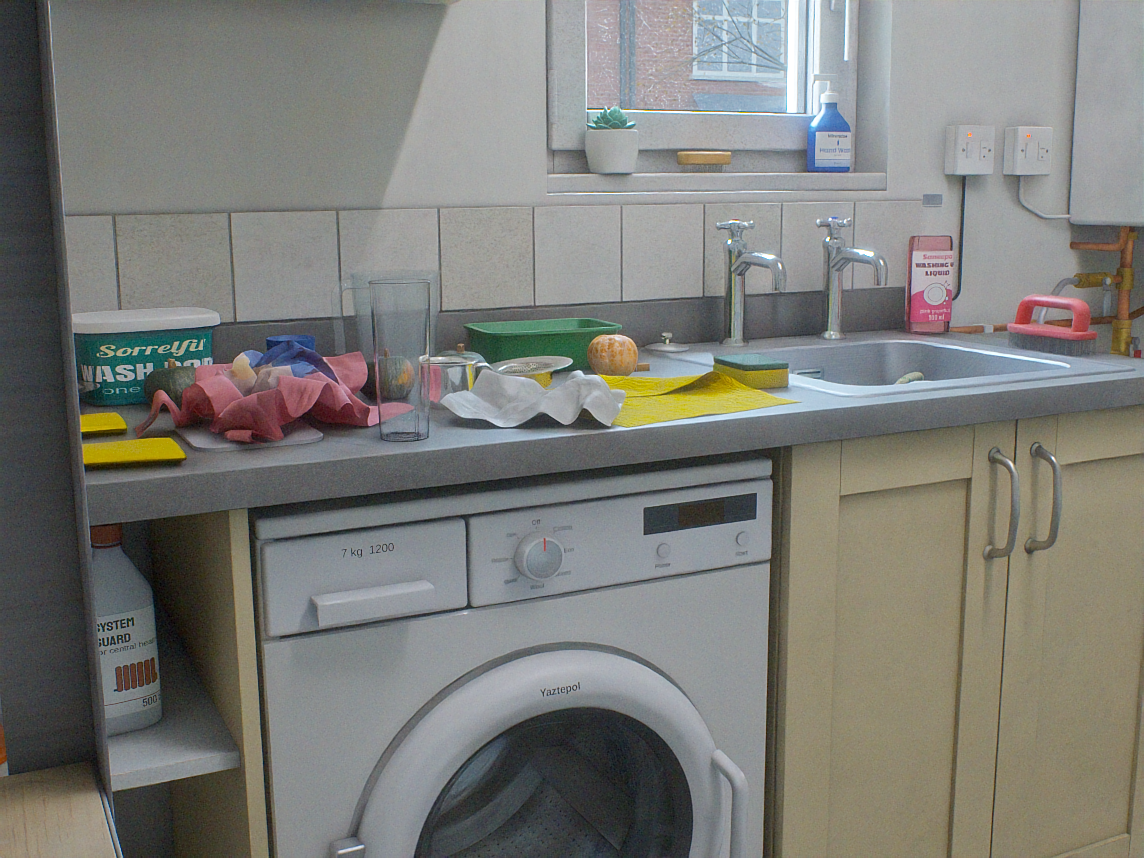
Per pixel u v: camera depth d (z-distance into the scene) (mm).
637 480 1403
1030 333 1929
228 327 1741
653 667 1460
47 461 518
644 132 2057
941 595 1616
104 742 511
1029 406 1591
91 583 499
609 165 1955
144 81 1658
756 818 1559
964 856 1702
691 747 1438
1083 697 1766
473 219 1878
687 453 1381
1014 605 1665
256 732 1240
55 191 475
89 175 1647
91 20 1618
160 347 1527
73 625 533
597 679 1371
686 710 1434
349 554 1269
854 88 2248
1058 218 2376
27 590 523
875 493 1541
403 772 1299
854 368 2043
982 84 2264
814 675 1536
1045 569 1680
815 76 2143
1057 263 2413
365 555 1277
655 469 1427
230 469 1169
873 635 1577
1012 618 1668
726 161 2082
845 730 1582
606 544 1397
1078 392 1625
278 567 1239
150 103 1665
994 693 1676
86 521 494
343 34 1760
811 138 2162
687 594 1459
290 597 1250
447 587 1322
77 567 530
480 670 1368
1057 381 1638
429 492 1329
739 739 1527
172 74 1671
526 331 1722
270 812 1291
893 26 2160
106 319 1529
